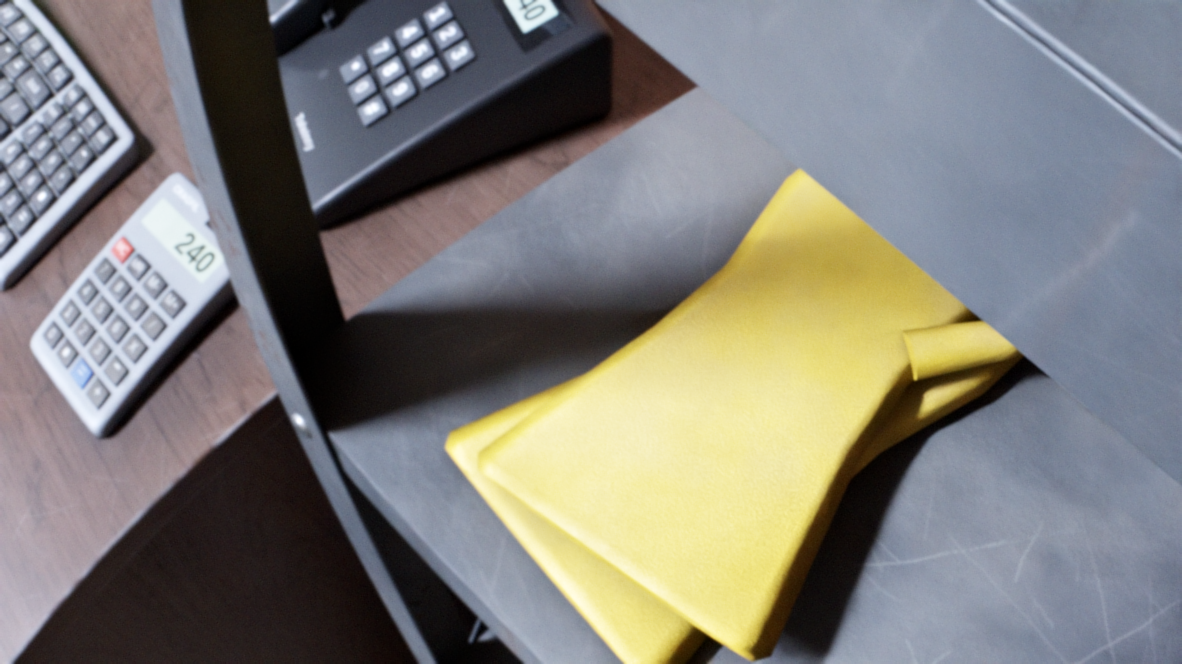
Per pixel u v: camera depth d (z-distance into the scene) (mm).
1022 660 428
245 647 647
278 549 622
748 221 473
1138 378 99
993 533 447
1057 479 468
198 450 489
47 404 456
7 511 423
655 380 400
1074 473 472
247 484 554
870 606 417
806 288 437
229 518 555
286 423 557
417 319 402
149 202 510
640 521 375
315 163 556
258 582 621
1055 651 434
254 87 274
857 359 433
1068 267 95
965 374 462
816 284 440
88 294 475
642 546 372
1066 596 446
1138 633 449
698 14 101
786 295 434
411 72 580
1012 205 94
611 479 377
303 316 368
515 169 627
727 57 102
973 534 444
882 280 450
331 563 691
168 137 548
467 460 378
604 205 453
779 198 455
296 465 589
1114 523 468
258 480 562
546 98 613
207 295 507
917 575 429
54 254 487
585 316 428
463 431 384
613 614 372
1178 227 85
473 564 372
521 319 418
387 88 575
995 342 456
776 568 388
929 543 436
